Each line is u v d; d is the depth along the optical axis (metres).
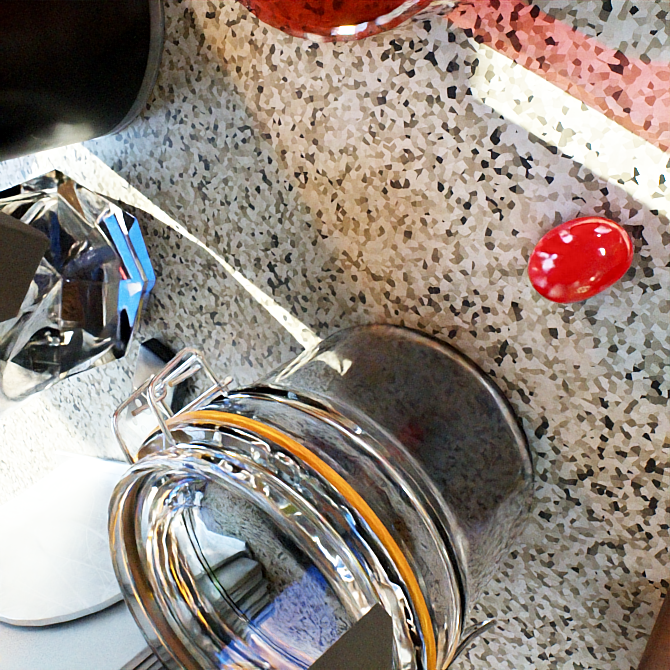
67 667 0.237
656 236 0.181
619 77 0.176
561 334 0.204
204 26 0.256
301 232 0.254
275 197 0.257
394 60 0.214
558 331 0.204
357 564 0.154
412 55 0.210
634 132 0.178
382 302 0.240
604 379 0.199
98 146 0.309
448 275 0.222
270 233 0.263
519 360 0.215
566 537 0.220
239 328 0.286
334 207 0.242
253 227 0.267
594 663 0.224
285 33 0.235
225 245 0.278
